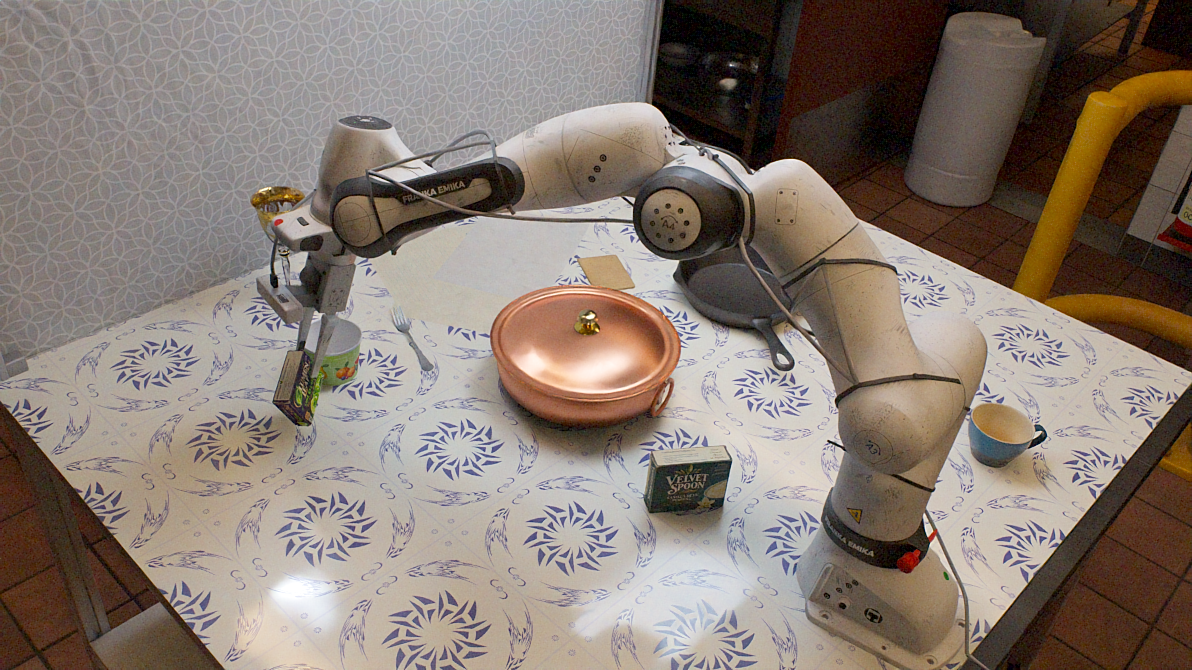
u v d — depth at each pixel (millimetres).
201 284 1779
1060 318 1905
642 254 1984
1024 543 1439
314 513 1392
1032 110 4612
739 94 4153
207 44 1582
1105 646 2345
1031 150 4480
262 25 1635
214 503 1394
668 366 1561
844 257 1104
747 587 1341
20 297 1552
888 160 4298
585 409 1510
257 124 1713
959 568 1393
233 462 1459
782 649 1266
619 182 1183
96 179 1553
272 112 1723
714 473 1411
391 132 1325
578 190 1198
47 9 1391
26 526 2409
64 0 1402
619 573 1345
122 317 1696
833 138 3839
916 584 1248
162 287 1725
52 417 1507
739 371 1709
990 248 3766
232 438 1498
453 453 1504
